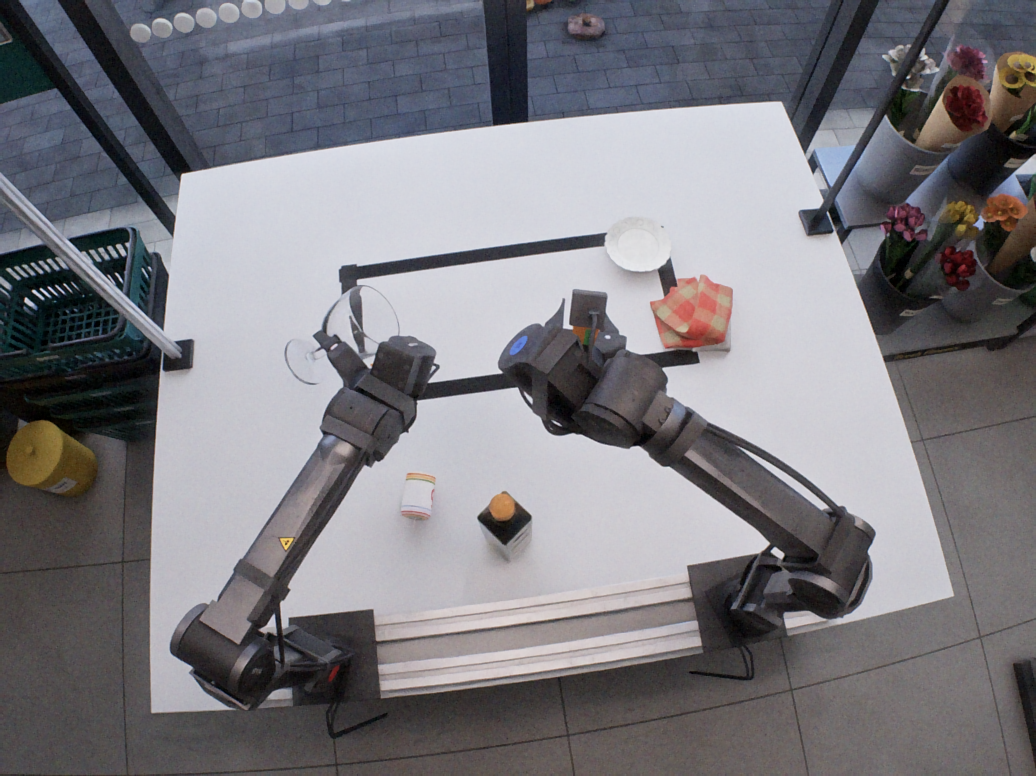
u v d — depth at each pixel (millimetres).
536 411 648
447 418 1184
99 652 1704
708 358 1214
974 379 1943
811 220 1311
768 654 1670
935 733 1562
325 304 1278
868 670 1639
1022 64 1342
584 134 1421
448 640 1043
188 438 1182
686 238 1313
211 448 1174
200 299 1292
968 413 1901
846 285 1266
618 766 1580
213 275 1312
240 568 626
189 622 600
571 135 1420
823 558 596
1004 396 1917
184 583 1083
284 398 1207
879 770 1538
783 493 603
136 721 1633
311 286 1294
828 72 1540
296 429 1184
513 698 1652
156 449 1175
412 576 1083
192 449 1174
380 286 1289
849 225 1682
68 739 1610
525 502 1125
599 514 1113
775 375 1198
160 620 1059
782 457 1140
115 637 1720
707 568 1029
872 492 1110
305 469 684
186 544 1109
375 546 1102
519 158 1399
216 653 588
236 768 1591
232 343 1253
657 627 1005
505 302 1269
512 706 1645
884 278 1642
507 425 1177
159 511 1131
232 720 1638
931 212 1695
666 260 1295
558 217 1339
